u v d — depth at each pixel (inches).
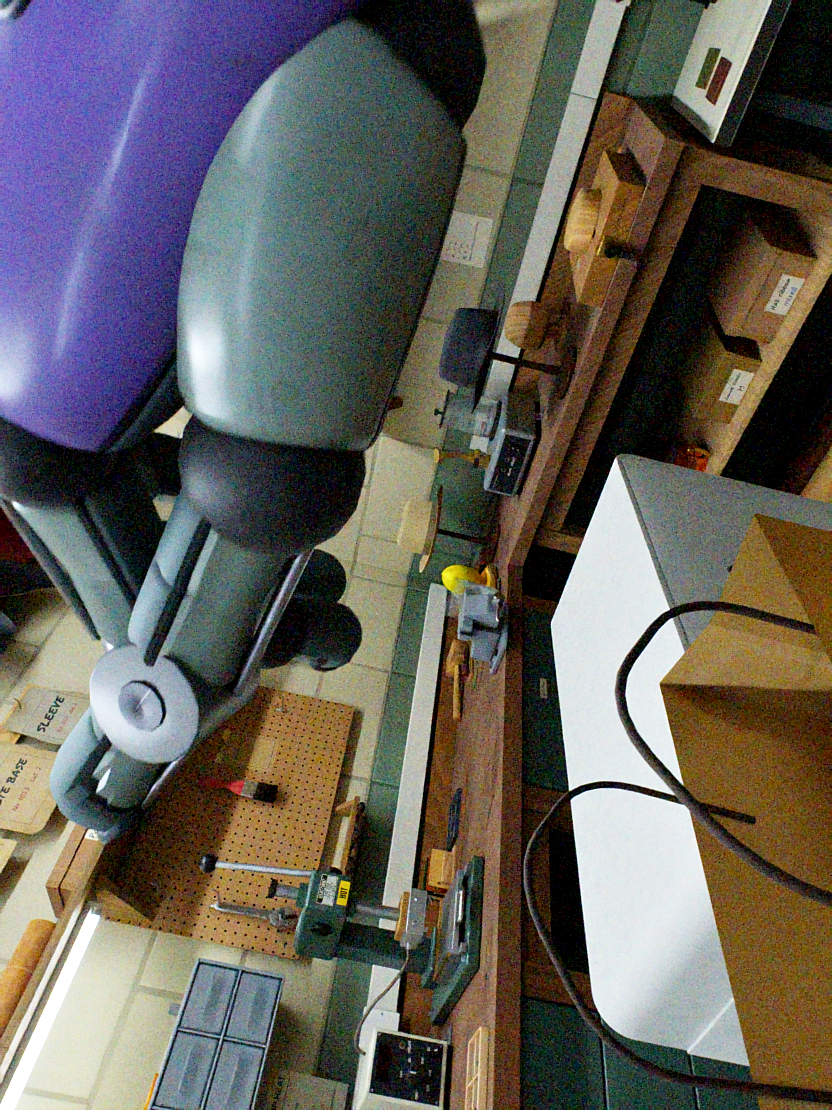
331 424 3.14
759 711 15.52
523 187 80.80
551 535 83.85
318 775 86.40
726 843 7.27
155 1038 64.58
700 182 59.88
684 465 80.07
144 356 3.01
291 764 86.78
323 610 5.71
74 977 66.84
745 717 15.28
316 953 63.68
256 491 3.21
